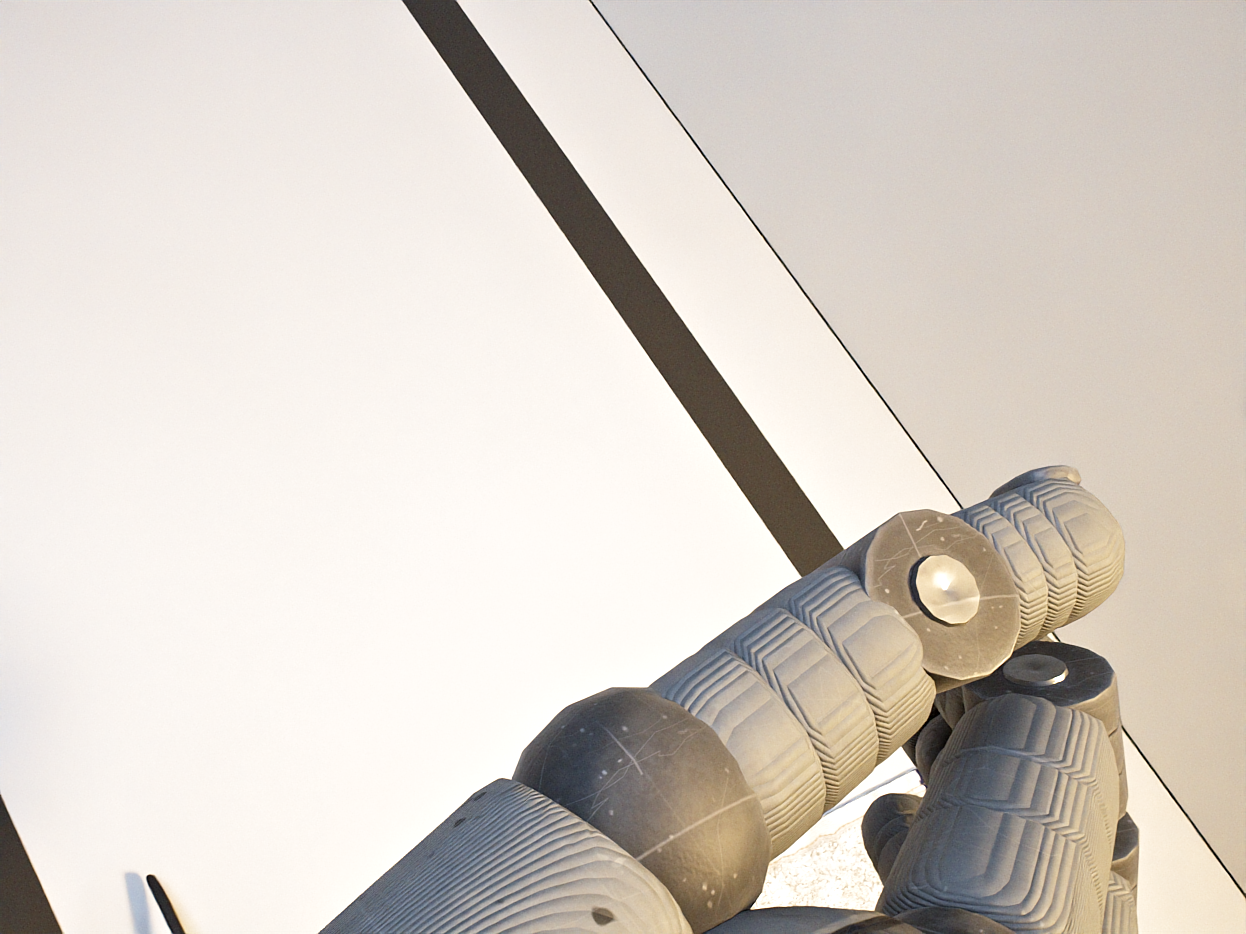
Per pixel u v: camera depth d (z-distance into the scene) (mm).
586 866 63
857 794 438
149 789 324
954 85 468
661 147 595
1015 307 486
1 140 412
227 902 318
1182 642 484
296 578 377
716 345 535
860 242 543
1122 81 410
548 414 465
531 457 449
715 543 471
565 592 424
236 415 398
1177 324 430
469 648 394
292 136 479
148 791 323
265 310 427
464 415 445
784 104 548
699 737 72
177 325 406
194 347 405
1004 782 84
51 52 443
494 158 530
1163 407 448
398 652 381
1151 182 416
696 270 557
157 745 331
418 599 394
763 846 72
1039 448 505
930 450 559
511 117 551
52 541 347
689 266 556
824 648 80
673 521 466
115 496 363
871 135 513
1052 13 422
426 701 376
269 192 457
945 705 113
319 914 327
